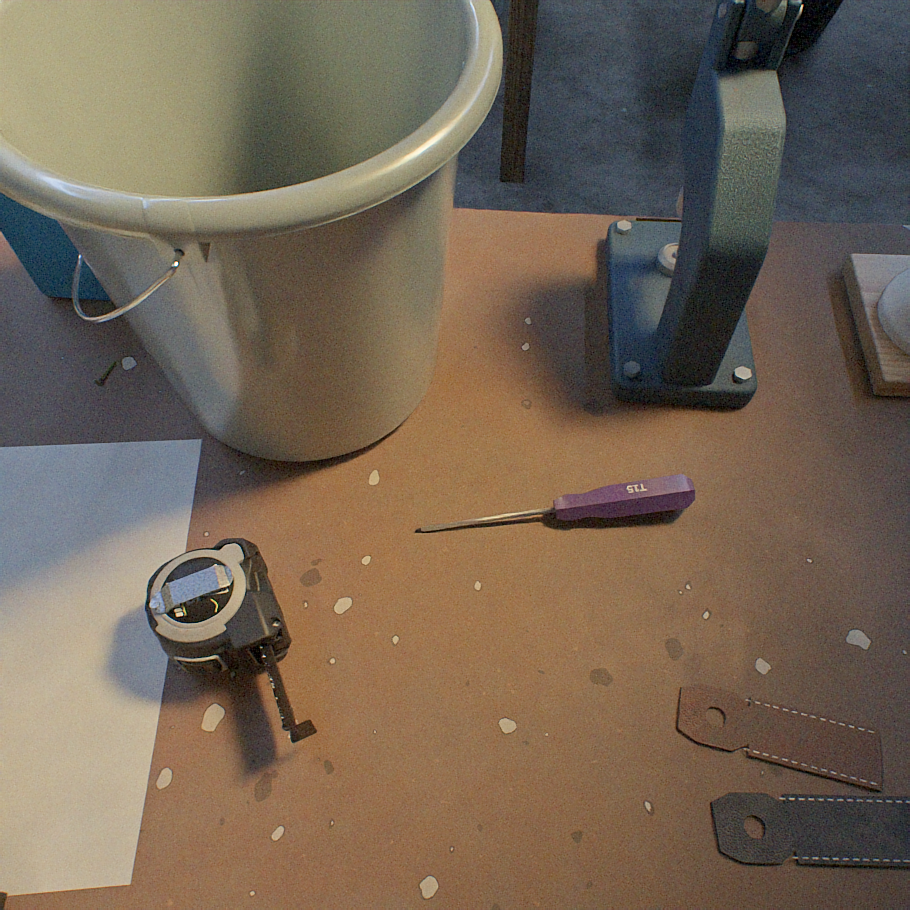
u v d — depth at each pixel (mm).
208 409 546
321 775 482
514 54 1856
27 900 450
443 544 565
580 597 543
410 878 453
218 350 467
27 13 460
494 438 614
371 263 434
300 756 488
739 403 622
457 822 468
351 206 366
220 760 487
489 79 408
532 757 488
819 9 2357
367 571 553
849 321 678
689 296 543
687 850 461
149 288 368
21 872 457
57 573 553
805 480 593
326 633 529
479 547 563
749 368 623
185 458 603
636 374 617
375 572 553
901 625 534
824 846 461
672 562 557
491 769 484
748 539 567
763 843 461
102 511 579
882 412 627
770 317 680
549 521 575
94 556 560
